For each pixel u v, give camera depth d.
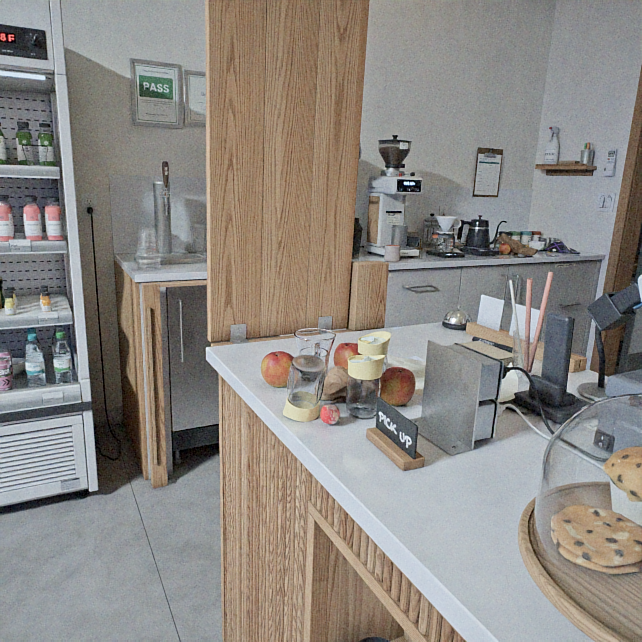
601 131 3.386
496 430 0.888
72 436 2.121
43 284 2.459
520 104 3.663
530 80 3.653
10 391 1.981
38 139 2.128
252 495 1.154
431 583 0.554
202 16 2.630
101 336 2.775
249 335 1.346
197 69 2.678
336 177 1.336
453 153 3.507
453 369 0.837
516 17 3.477
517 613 0.508
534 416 0.949
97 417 2.862
